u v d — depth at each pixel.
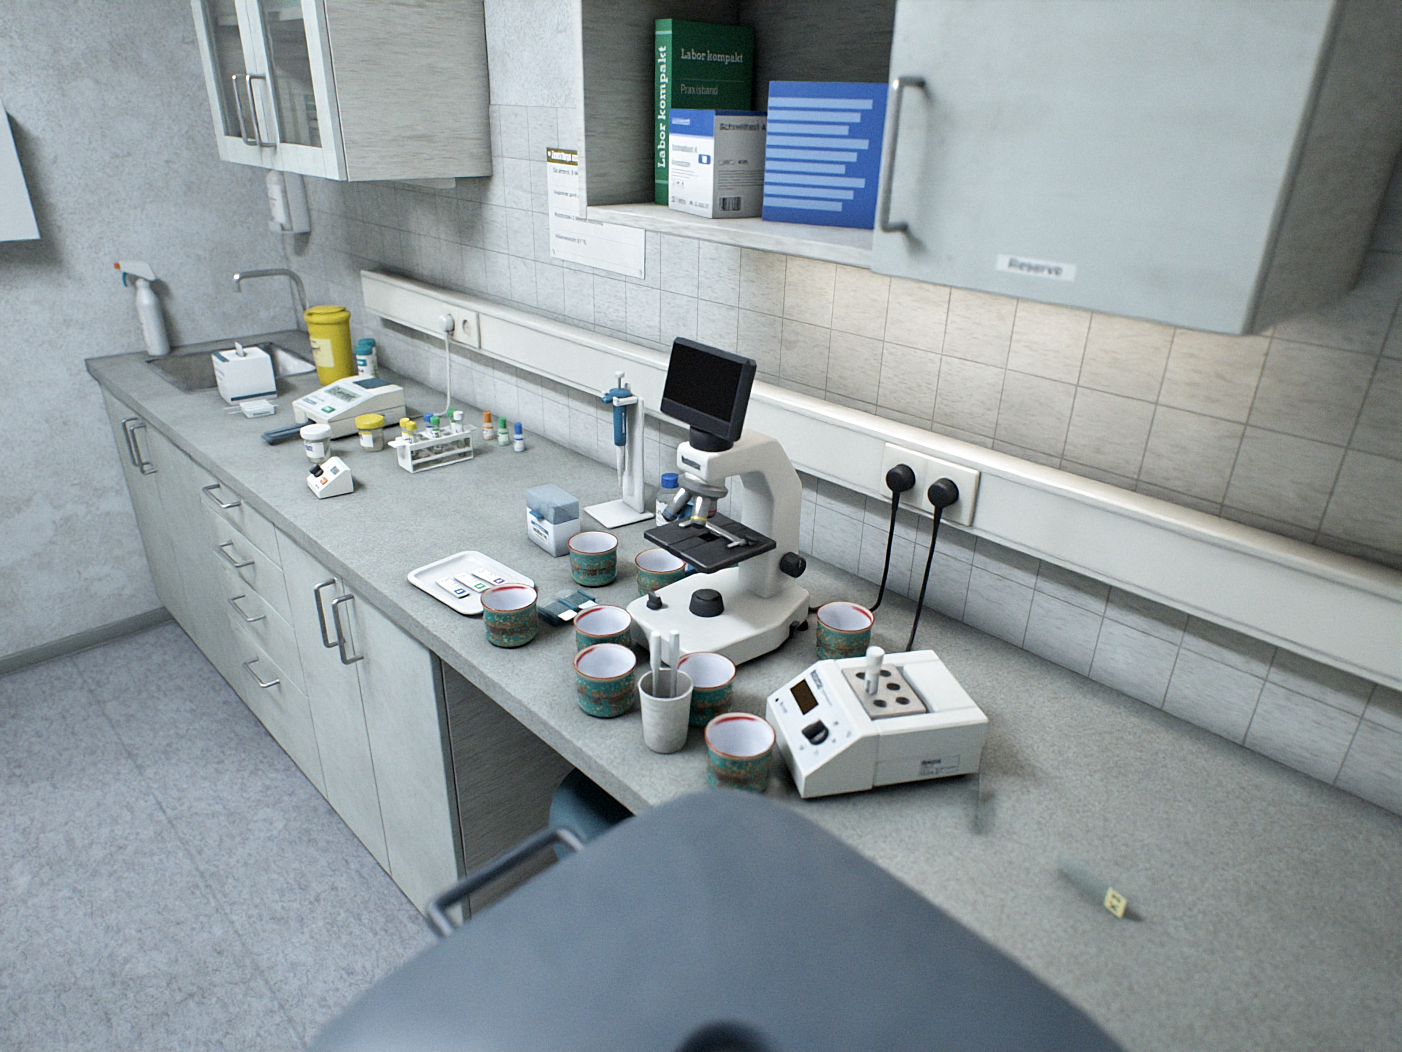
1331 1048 0.770
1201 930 0.878
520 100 1.816
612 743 1.111
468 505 1.741
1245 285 0.692
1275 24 0.633
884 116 1.071
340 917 1.951
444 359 2.330
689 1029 0.474
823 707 1.064
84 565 2.772
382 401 2.091
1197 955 0.852
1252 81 0.652
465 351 2.242
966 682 1.247
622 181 1.314
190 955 1.856
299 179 2.621
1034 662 1.296
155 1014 1.737
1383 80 0.744
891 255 0.906
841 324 1.395
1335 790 1.066
